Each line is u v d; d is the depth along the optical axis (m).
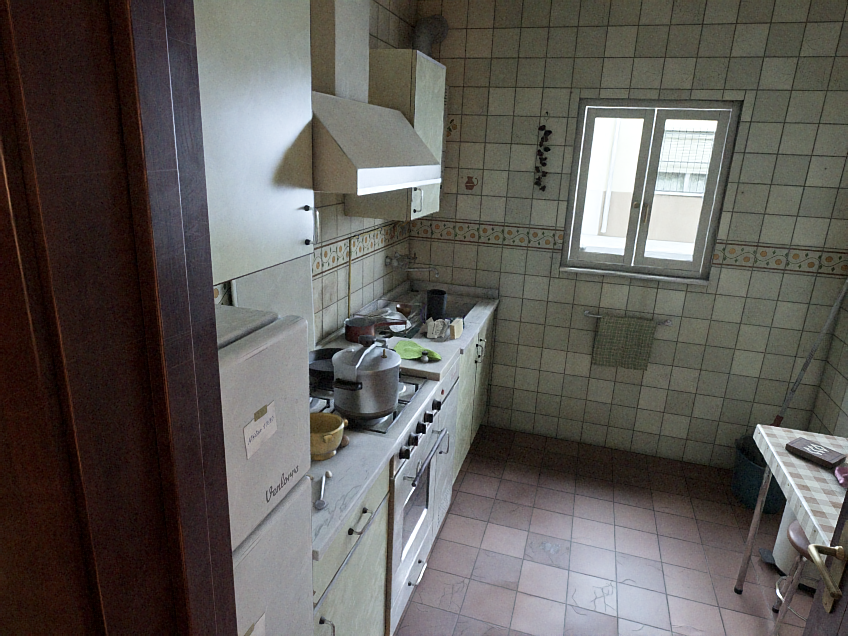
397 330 2.661
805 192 2.794
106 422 0.312
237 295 1.788
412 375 2.225
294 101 1.425
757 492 2.871
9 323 0.270
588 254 3.227
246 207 1.285
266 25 1.272
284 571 1.074
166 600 0.381
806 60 2.651
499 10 2.993
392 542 1.844
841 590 1.052
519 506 2.855
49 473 0.294
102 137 0.286
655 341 3.208
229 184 1.215
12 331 0.271
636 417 3.362
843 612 1.035
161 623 0.379
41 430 0.286
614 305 3.224
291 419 1.024
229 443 0.844
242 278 1.806
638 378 3.295
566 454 3.371
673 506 2.910
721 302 3.048
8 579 0.324
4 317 0.269
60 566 0.311
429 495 2.278
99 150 0.285
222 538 0.436
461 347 2.551
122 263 0.309
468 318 2.997
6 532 0.312
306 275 2.211
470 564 2.440
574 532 2.676
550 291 3.314
